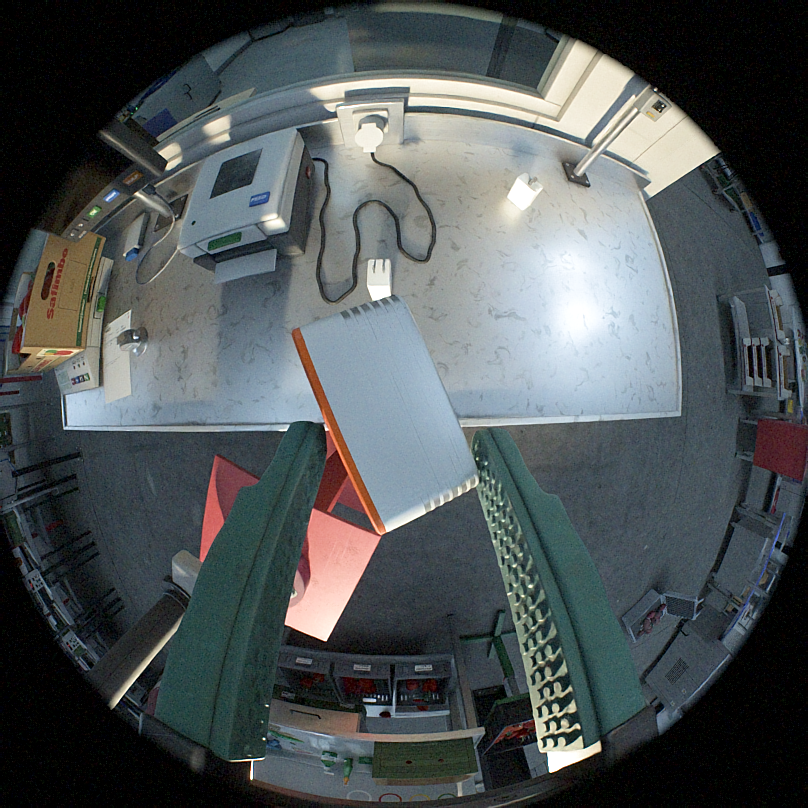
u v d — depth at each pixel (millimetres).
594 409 462
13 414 1413
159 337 452
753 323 1240
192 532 1451
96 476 1436
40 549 1731
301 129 339
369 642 1516
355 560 488
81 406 468
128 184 189
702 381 1332
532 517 59
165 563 1490
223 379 460
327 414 76
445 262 440
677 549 1472
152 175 210
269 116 307
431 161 417
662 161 254
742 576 915
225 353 456
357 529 482
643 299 438
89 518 1489
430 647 1520
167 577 308
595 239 428
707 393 1340
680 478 1405
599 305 443
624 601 1509
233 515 55
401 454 80
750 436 1373
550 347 452
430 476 82
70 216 138
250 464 1399
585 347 451
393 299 84
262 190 294
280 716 651
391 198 428
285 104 289
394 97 306
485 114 338
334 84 260
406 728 1689
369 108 295
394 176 422
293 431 86
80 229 195
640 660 1663
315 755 649
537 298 444
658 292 434
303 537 70
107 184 151
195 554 1468
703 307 1271
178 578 303
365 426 78
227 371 459
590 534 1435
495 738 612
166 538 1464
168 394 463
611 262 432
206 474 1409
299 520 67
